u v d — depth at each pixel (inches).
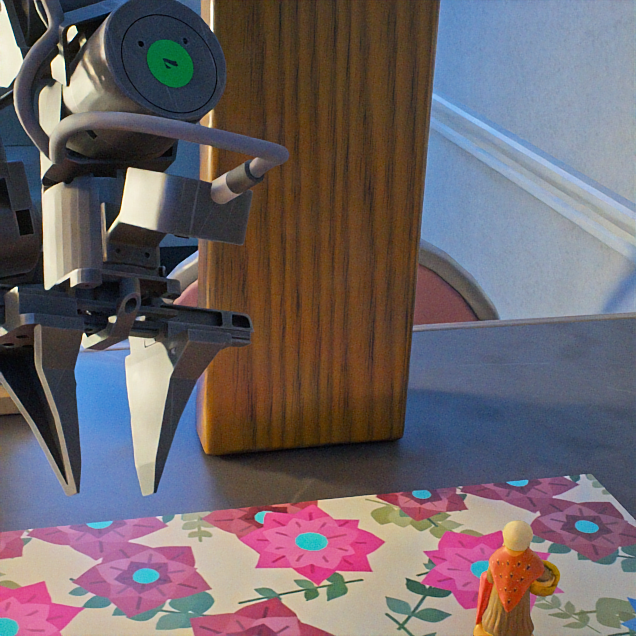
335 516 27.73
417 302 48.04
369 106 27.63
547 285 62.60
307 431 30.35
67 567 25.32
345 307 29.35
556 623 24.34
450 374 35.52
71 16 22.14
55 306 21.57
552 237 61.76
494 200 68.57
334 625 23.91
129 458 29.84
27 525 26.79
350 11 26.70
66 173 22.67
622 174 54.68
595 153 56.99
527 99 63.78
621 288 55.28
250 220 27.87
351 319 29.52
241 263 28.20
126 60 21.06
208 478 29.11
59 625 23.49
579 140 58.45
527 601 23.01
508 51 65.76
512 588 22.78
